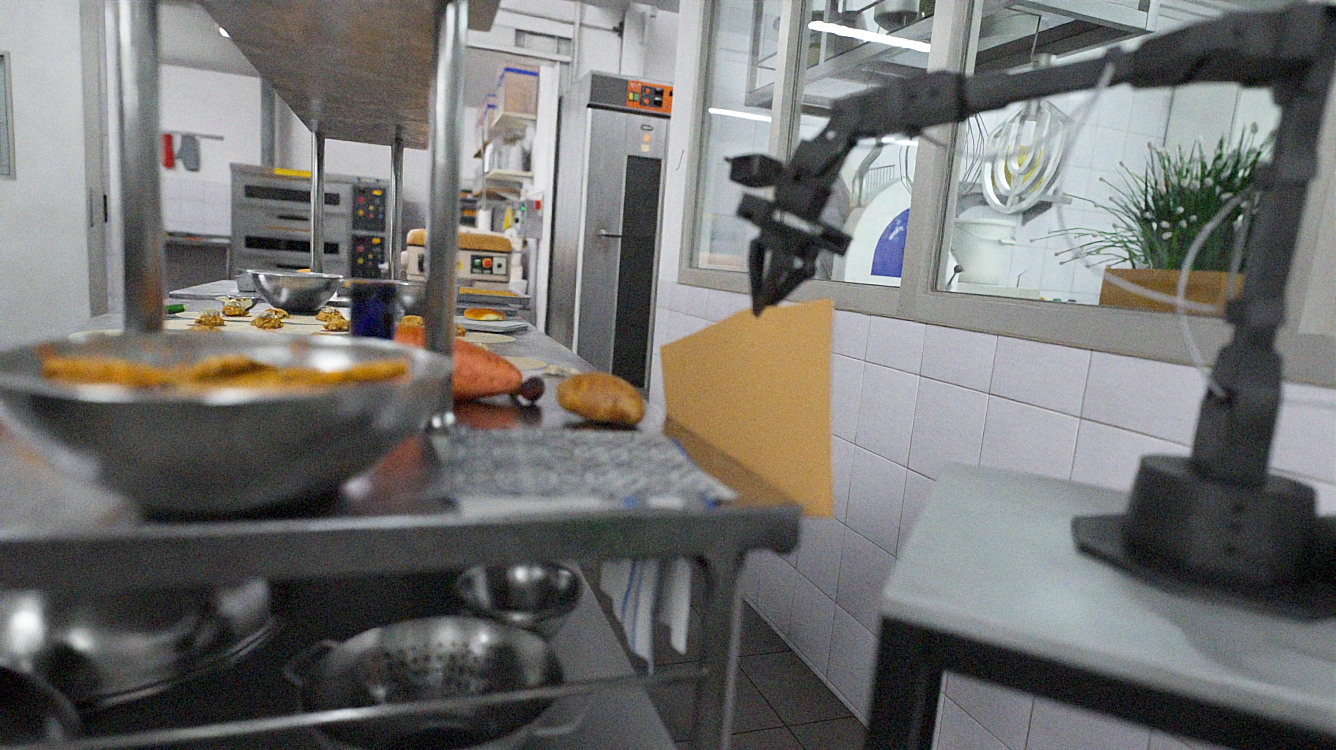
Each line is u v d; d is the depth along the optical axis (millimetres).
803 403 733
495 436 754
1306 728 442
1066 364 1222
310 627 997
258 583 956
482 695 604
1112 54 618
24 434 428
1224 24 569
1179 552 613
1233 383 606
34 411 411
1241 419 591
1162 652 482
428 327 763
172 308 1545
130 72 613
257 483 460
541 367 1254
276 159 7562
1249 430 589
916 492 1567
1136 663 475
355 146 7771
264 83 7226
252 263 6867
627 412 853
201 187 7391
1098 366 1166
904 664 539
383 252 7206
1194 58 580
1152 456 685
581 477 639
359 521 514
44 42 3621
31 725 639
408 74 1151
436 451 698
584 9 4448
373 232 7150
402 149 1969
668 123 3893
